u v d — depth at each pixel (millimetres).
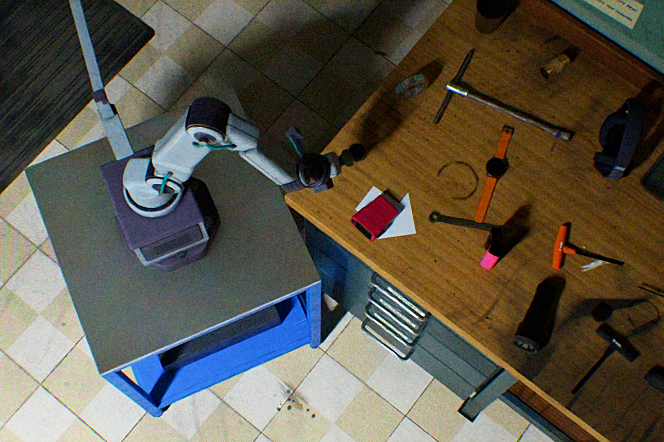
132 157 2014
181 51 3205
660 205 2072
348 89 3161
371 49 3211
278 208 2206
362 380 2842
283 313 2755
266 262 2163
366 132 2126
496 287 2010
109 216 2198
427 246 2039
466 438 2787
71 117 3116
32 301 2917
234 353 2716
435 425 2799
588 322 1986
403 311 2328
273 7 3263
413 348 2568
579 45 2183
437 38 2206
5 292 2926
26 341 2876
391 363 2859
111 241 2178
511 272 2021
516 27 2217
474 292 2006
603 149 2116
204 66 3186
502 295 2004
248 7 3262
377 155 2108
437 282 2012
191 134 1580
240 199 2213
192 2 3268
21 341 2876
